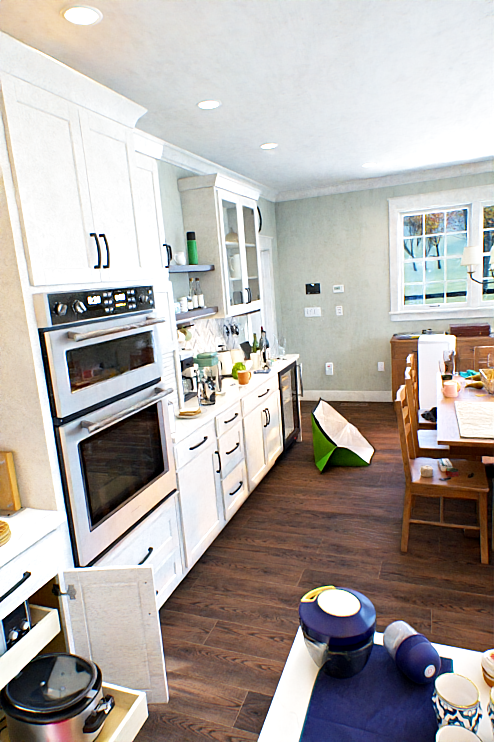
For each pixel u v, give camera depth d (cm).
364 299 627.0
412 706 93.1
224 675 221.5
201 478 298.6
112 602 187.5
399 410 288.3
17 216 170.4
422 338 518.5
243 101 297.7
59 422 184.5
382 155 474.1
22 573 169.0
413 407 343.9
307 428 557.9
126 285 229.4
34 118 176.6
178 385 315.8
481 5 210.6
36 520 181.0
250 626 250.6
